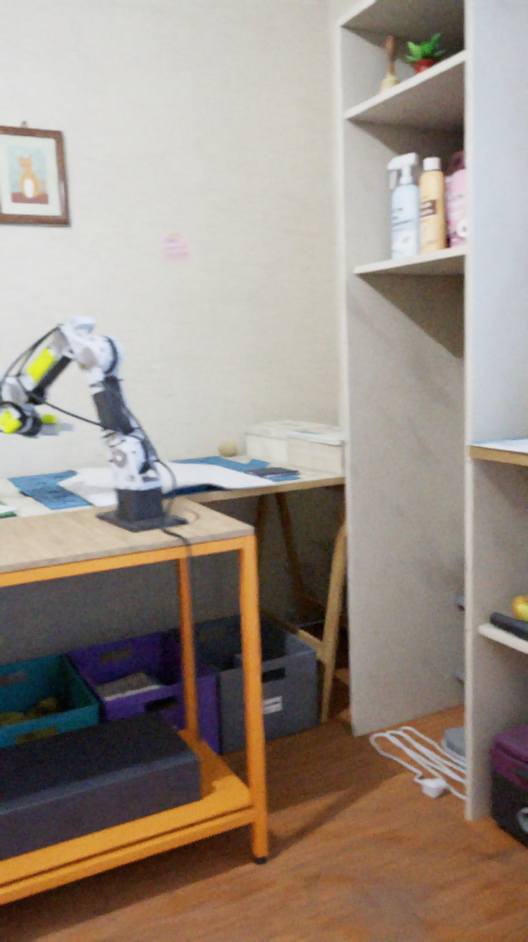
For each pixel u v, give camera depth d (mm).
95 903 1639
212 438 2796
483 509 1767
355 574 2222
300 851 1781
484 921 1544
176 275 2663
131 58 2509
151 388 2669
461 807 1925
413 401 2244
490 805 1821
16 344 2450
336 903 1610
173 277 2659
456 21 1997
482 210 1666
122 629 2724
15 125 2374
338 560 2358
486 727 1852
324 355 2968
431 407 2277
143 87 2538
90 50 2449
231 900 1631
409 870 1703
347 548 2219
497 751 1780
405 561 2299
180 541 1559
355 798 1982
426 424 2275
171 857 1778
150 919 1586
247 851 1789
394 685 2335
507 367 1750
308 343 2930
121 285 2581
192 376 2733
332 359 2987
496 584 1813
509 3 1635
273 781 2074
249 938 1524
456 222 1891
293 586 3026
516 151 1690
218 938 1527
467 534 1770
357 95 2044
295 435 2453
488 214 1675
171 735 1822
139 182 2568
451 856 1743
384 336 2172
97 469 2502
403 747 2203
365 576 2239
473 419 1722
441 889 1639
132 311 2608
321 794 2005
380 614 2280
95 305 2549
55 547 1522
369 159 2083
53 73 2407
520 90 1675
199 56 2611
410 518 2289
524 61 1671
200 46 2608
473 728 1833
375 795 1991
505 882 1653
